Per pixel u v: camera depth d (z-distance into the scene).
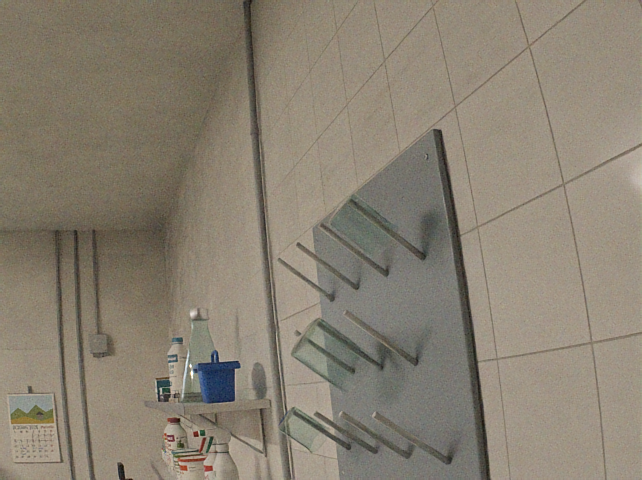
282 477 1.424
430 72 0.760
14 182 2.689
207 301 2.302
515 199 0.610
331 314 1.066
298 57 1.251
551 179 0.556
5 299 3.342
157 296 3.695
